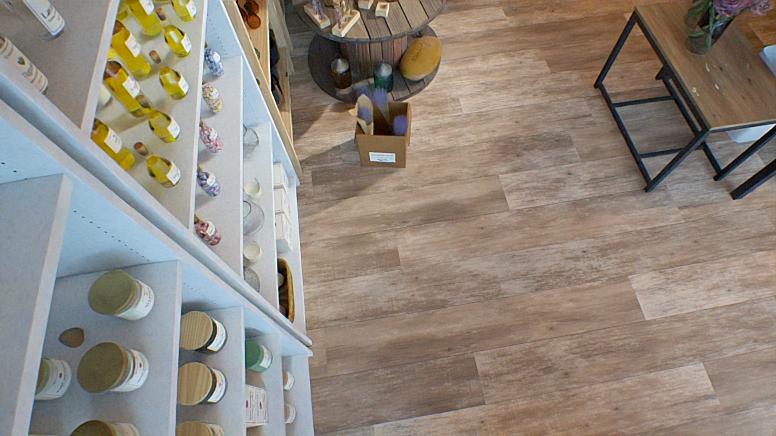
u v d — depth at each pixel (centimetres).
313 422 159.2
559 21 250.5
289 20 258.0
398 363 167.7
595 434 154.1
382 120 207.3
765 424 153.0
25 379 36.5
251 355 112.0
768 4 144.3
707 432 152.8
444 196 200.3
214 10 117.6
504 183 202.4
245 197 146.9
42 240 42.2
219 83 127.4
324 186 204.8
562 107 221.6
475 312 175.7
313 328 174.9
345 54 227.5
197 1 103.6
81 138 48.7
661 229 189.4
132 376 57.2
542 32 246.7
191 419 86.9
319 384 165.1
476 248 188.2
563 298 177.1
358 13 189.1
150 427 58.7
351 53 222.0
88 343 64.2
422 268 184.9
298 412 152.8
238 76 128.3
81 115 50.7
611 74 230.9
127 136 85.6
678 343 167.3
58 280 68.9
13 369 36.6
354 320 175.8
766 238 185.7
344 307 178.4
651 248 185.5
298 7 195.9
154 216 65.2
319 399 162.7
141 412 59.6
